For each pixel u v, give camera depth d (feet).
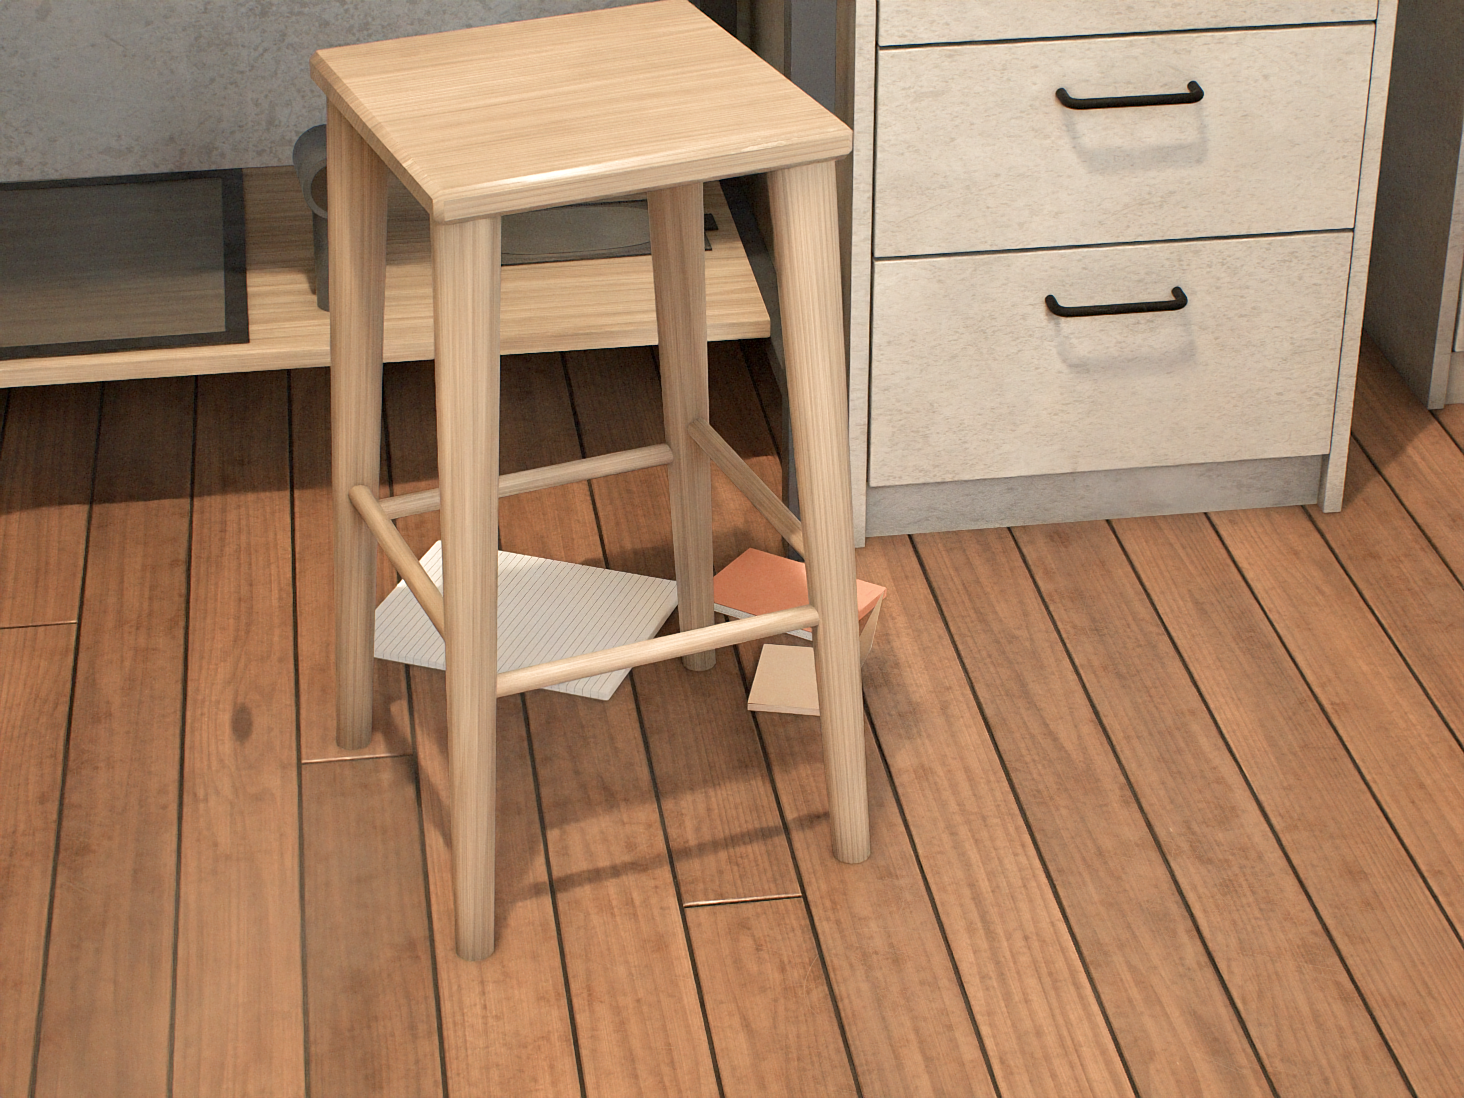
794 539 7.458
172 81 10.302
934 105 8.436
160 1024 7.095
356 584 7.859
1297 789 7.958
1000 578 8.972
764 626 7.271
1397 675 8.470
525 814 7.871
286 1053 6.996
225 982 7.237
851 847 7.642
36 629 8.730
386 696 8.396
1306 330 8.974
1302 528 9.241
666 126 6.719
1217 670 8.498
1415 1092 6.857
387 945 7.368
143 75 10.276
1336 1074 6.911
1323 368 9.048
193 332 9.082
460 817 7.133
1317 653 8.579
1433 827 7.799
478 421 6.671
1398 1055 6.971
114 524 9.299
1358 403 10.013
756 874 7.627
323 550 9.146
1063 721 8.263
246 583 8.965
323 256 9.122
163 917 7.474
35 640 8.674
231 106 10.377
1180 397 9.026
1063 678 8.464
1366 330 10.506
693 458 8.090
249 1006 7.153
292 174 10.216
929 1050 6.995
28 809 7.901
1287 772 8.031
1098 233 8.711
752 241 9.849
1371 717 8.274
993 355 8.861
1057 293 8.789
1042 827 7.806
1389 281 10.236
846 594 7.292
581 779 8.017
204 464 9.654
